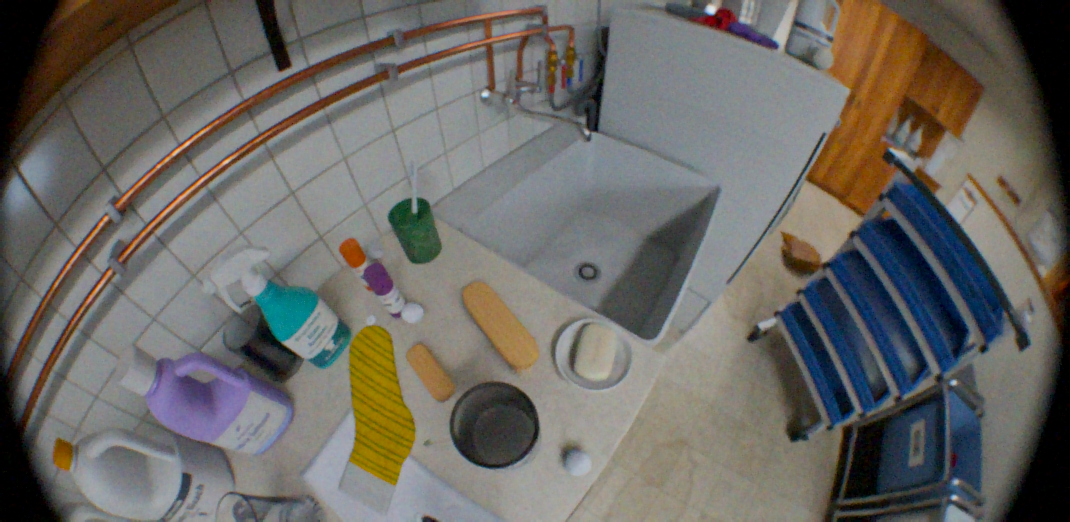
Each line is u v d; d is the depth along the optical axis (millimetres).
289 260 445
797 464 900
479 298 454
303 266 476
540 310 492
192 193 226
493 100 633
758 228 830
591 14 774
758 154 693
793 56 566
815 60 506
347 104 405
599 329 422
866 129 1592
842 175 2031
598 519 897
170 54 141
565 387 410
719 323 1428
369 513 284
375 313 487
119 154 134
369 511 286
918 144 1296
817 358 957
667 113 807
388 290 428
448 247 583
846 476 709
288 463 310
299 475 302
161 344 252
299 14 257
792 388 1148
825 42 486
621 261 978
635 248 1014
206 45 177
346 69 369
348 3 302
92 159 98
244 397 269
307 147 385
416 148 576
